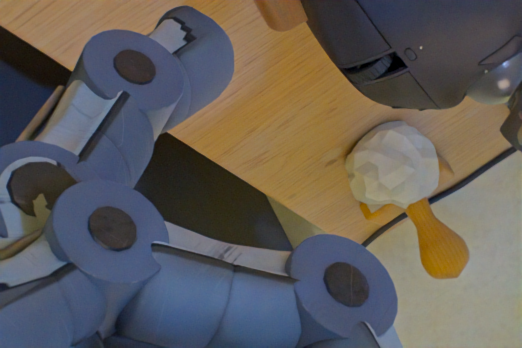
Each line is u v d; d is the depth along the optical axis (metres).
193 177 0.582
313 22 0.359
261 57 0.405
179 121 0.165
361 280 0.130
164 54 0.159
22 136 0.145
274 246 0.668
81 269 0.112
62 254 0.113
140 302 0.117
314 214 0.598
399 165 0.500
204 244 0.126
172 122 0.163
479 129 0.604
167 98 0.153
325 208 0.598
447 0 0.340
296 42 0.408
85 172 0.134
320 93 0.459
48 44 0.330
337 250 0.133
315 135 0.498
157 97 0.152
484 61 0.356
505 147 0.660
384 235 0.710
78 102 0.146
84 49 0.151
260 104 0.441
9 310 0.104
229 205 0.621
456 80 0.361
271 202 0.752
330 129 0.500
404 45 0.348
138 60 0.155
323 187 0.566
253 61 0.405
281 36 0.398
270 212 0.719
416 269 0.693
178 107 0.161
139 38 0.159
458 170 0.655
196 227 0.528
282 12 0.306
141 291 0.117
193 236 0.126
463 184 0.675
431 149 0.516
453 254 0.572
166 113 0.154
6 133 0.368
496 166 0.692
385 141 0.510
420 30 0.345
